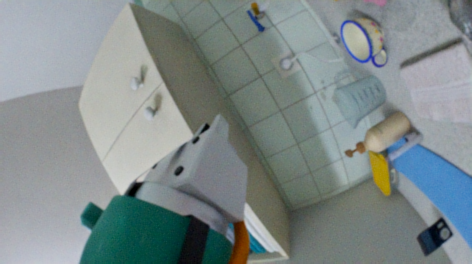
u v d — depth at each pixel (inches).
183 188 2.39
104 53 12.99
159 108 12.93
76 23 13.75
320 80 18.98
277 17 17.48
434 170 6.02
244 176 3.90
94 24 18.30
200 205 2.41
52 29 9.08
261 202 17.98
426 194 7.19
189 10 19.72
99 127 17.33
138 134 14.79
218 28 19.94
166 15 20.76
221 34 20.18
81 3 10.85
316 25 16.48
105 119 16.19
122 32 11.45
